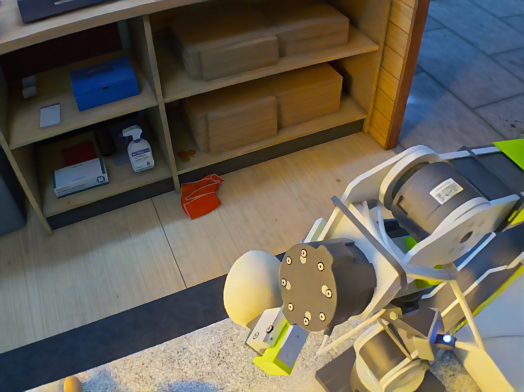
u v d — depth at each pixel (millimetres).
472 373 660
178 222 2054
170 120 2344
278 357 382
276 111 2140
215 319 1727
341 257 299
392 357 531
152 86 1802
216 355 704
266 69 1927
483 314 736
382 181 334
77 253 1939
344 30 2024
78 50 2045
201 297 1792
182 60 1940
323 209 2098
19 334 1670
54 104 1773
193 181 2201
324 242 321
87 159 2135
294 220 2056
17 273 1864
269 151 2280
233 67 1875
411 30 1864
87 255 1932
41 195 1998
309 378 678
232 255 1931
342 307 299
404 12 1868
